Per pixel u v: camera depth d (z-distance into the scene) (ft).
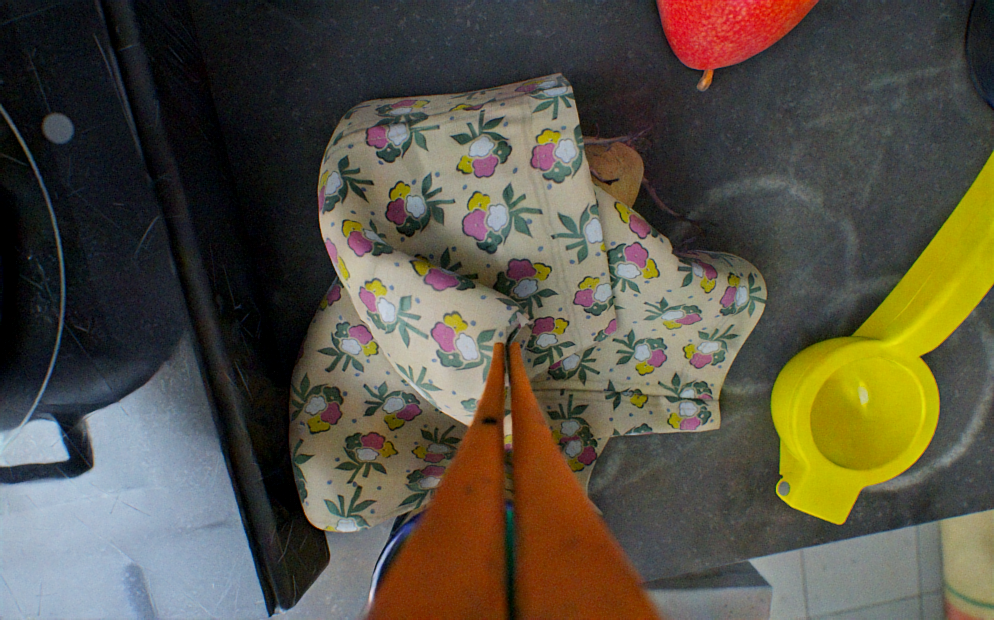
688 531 0.895
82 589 0.618
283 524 0.673
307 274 0.788
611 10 0.758
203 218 0.617
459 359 0.582
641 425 0.816
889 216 0.832
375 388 0.764
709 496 0.887
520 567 0.234
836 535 0.914
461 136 0.639
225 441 0.607
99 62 0.534
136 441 0.595
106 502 0.604
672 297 0.688
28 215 0.552
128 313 0.573
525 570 0.225
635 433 0.824
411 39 0.747
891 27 0.787
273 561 0.646
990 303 0.866
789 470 0.767
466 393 0.588
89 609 0.622
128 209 0.557
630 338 0.796
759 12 0.603
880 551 3.930
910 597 4.015
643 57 0.771
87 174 0.549
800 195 0.818
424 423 0.799
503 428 0.378
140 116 0.557
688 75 0.779
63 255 0.560
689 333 0.775
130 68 0.550
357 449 0.723
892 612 4.019
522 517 0.260
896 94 0.803
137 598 0.624
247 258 0.713
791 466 0.767
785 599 3.940
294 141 0.758
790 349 0.856
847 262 0.839
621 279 0.674
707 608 1.171
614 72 0.772
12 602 0.614
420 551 0.227
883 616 4.019
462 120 0.643
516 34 0.755
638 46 0.768
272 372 0.725
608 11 0.758
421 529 0.245
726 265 0.724
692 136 0.793
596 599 0.198
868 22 0.784
